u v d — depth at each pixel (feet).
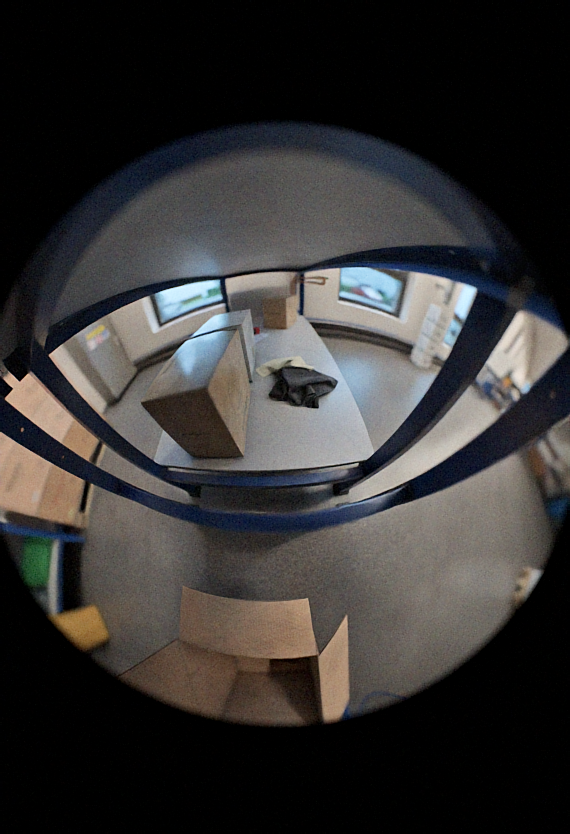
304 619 0.384
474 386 4.575
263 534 1.661
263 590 1.079
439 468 0.387
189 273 0.981
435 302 2.130
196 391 0.661
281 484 1.232
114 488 0.537
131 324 2.859
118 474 1.948
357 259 0.664
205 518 0.585
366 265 0.471
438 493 1.522
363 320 4.120
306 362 2.141
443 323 2.135
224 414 0.887
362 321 4.166
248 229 0.298
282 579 1.208
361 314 3.921
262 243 0.570
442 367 0.339
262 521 0.594
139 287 0.502
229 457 1.320
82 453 1.329
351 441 1.368
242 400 1.367
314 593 1.009
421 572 0.687
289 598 0.980
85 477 0.282
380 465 0.980
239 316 1.448
